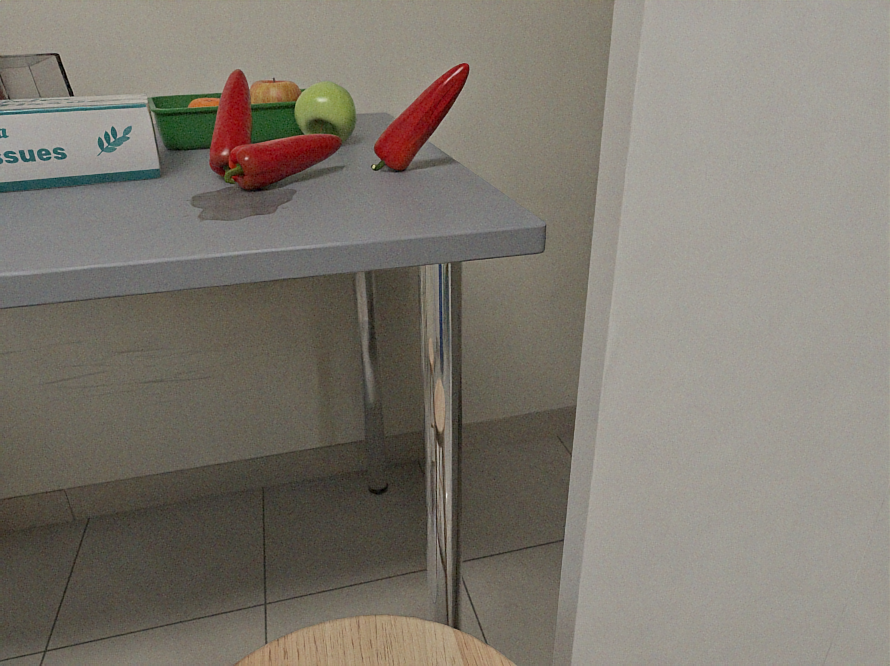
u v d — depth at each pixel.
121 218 0.517
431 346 0.574
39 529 1.228
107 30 0.935
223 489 1.307
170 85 0.985
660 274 0.439
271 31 0.990
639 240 0.424
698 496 0.541
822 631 0.670
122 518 1.253
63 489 1.218
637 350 0.462
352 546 1.180
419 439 1.382
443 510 0.654
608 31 1.125
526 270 1.283
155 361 1.163
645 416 0.491
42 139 0.593
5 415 1.133
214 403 1.228
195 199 0.569
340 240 0.459
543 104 1.150
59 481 1.213
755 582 0.609
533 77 1.125
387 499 1.294
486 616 1.039
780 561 0.604
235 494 1.313
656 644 0.617
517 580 1.104
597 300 0.462
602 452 0.497
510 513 1.254
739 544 0.580
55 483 1.212
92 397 1.161
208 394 1.217
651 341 0.461
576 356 1.406
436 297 0.551
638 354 0.464
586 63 1.139
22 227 0.497
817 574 0.625
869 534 0.616
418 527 1.222
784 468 0.550
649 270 0.436
